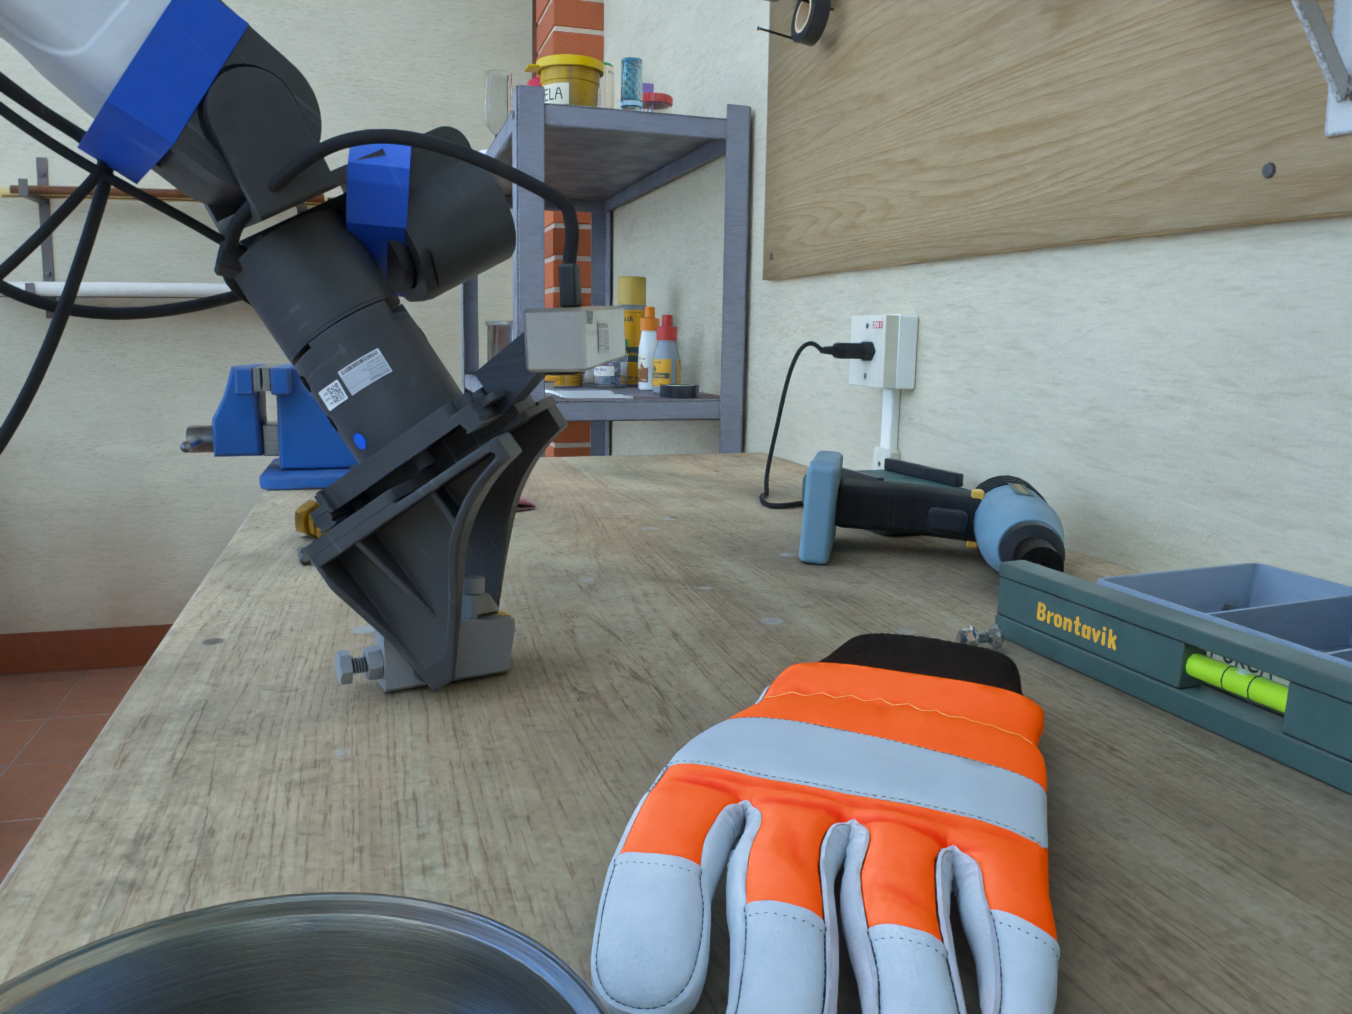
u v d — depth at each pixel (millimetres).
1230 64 565
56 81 357
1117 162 662
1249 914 262
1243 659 375
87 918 251
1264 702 371
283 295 395
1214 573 540
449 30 2855
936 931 218
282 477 955
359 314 400
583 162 1667
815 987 202
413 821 312
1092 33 677
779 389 1290
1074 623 465
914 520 709
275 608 549
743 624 536
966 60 827
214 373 2819
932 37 875
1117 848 299
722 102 1453
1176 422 642
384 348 402
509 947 190
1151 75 626
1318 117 511
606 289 2181
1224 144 574
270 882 273
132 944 185
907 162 929
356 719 394
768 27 1274
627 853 244
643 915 225
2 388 2647
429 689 429
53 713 2502
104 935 244
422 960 197
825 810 262
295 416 989
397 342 406
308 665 456
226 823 306
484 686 435
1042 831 266
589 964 241
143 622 2873
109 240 2670
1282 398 561
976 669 397
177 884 270
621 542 743
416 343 414
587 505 901
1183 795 335
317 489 966
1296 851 295
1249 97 554
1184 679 407
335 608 552
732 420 1394
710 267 1534
